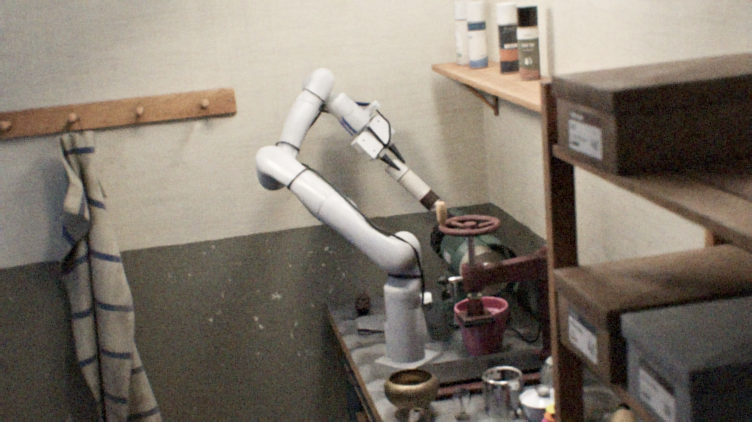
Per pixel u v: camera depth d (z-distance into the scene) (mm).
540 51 2655
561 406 1794
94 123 2953
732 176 1368
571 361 1778
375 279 3250
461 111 3178
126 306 3010
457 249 2909
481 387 2384
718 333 1380
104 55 2934
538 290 2933
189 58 2982
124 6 2915
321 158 3127
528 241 2960
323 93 2908
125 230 3060
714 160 1451
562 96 1555
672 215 2039
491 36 3041
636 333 1428
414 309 2663
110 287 2971
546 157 1692
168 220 3078
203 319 3169
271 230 3147
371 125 2993
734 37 1729
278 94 3057
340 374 3302
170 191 3059
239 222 3122
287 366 3260
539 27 2640
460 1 2955
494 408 2349
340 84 3086
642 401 1452
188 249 3110
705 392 1285
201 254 3121
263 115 3063
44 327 3082
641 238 2197
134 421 3170
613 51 2214
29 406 3128
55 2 2876
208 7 2960
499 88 2482
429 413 2402
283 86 3054
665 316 1456
